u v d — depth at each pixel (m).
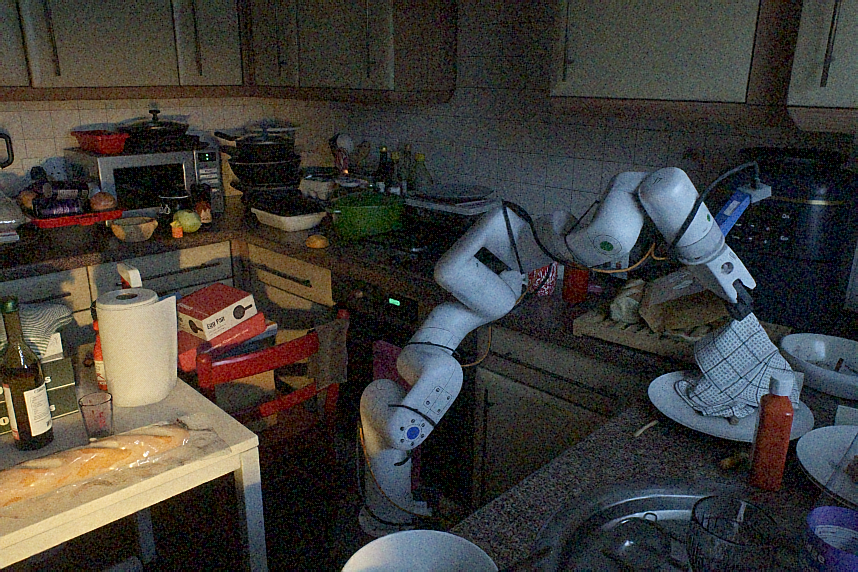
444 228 2.138
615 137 1.954
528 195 2.216
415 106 2.491
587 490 0.915
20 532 1.084
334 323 1.876
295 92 2.494
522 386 1.654
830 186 1.348
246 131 3.048
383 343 1.904
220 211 2.639
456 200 2.171
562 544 0.811
